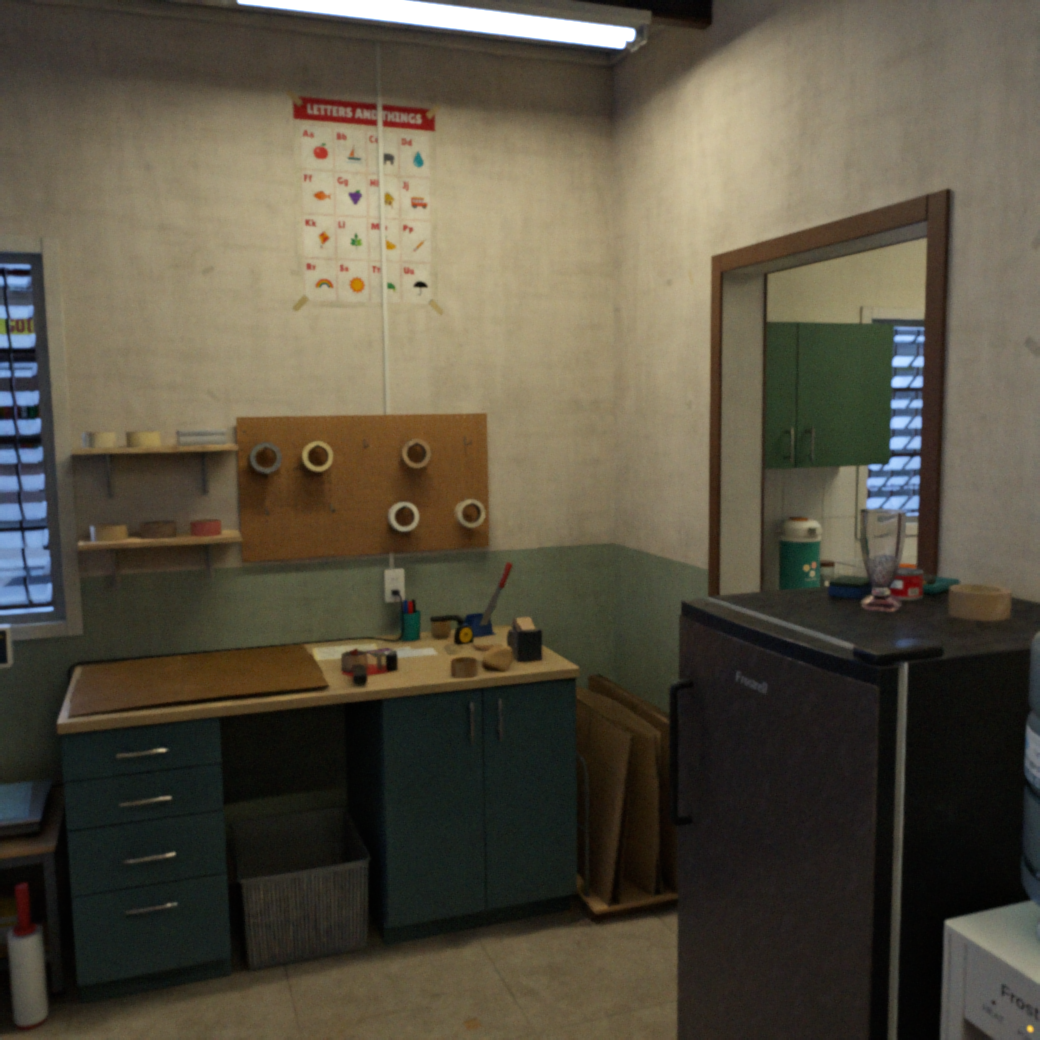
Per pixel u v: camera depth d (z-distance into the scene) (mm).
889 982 1552
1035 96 1997
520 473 3814
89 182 3219
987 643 1608
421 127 3555
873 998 1546
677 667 3533
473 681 3085
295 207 3440
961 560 2245
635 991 2905
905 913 1548
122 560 3368
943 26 2216
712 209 3160
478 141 3630
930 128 2268
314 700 2924
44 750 3346
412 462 3571
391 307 3584
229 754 3553
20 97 3130
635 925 3275
